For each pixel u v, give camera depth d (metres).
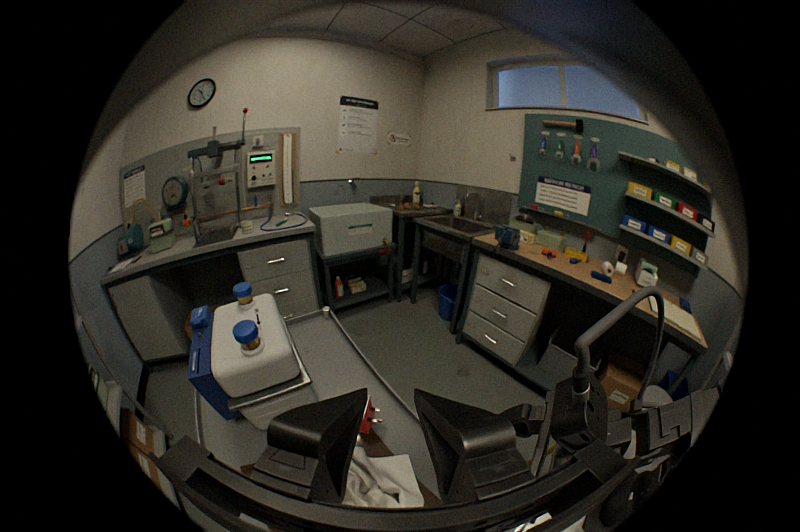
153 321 0.612
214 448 0.147
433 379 1.250
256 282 1.135
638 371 0.629
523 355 1.234
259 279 1.144
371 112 1.777
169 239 0.740
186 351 0.841
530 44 0.898
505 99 1.426
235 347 0.220
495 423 0.054
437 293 2.287
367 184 2.068
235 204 1.294
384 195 2.236
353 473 0.189
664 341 0.555
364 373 0.425
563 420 0.071
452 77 1.634
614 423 0.071
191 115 0.753
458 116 1.748
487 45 1.191
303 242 1.271
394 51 1.576
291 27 0.866
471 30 1.088
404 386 1.190
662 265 0.637
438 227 1.537
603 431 0.056
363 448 0.238
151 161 0.599
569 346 1.159
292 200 1.598
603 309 1.053
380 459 0.240
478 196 1.721
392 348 1.507
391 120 1.941
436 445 0.074
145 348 0.532
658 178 0.550
